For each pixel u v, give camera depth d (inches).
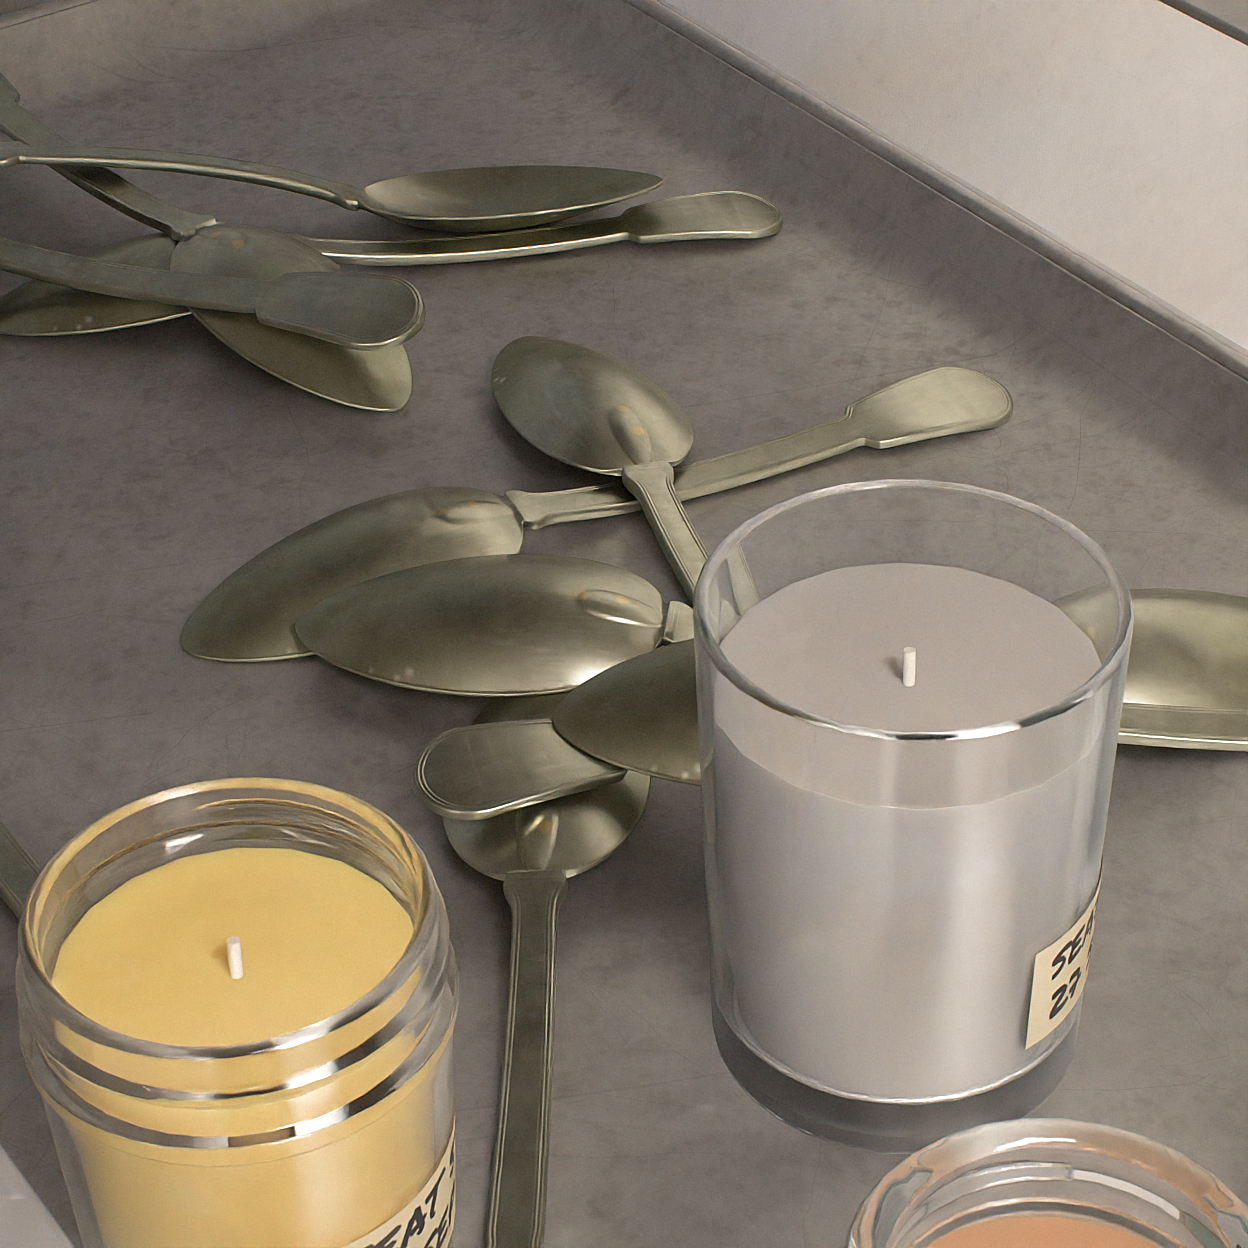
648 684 24.58
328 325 29.62
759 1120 22.32
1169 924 23.89
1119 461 29.08
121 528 28.57
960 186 31.64
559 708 24.70
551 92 35.47
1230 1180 21.74
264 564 27.39
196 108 35.36
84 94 35.64
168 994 19.08
